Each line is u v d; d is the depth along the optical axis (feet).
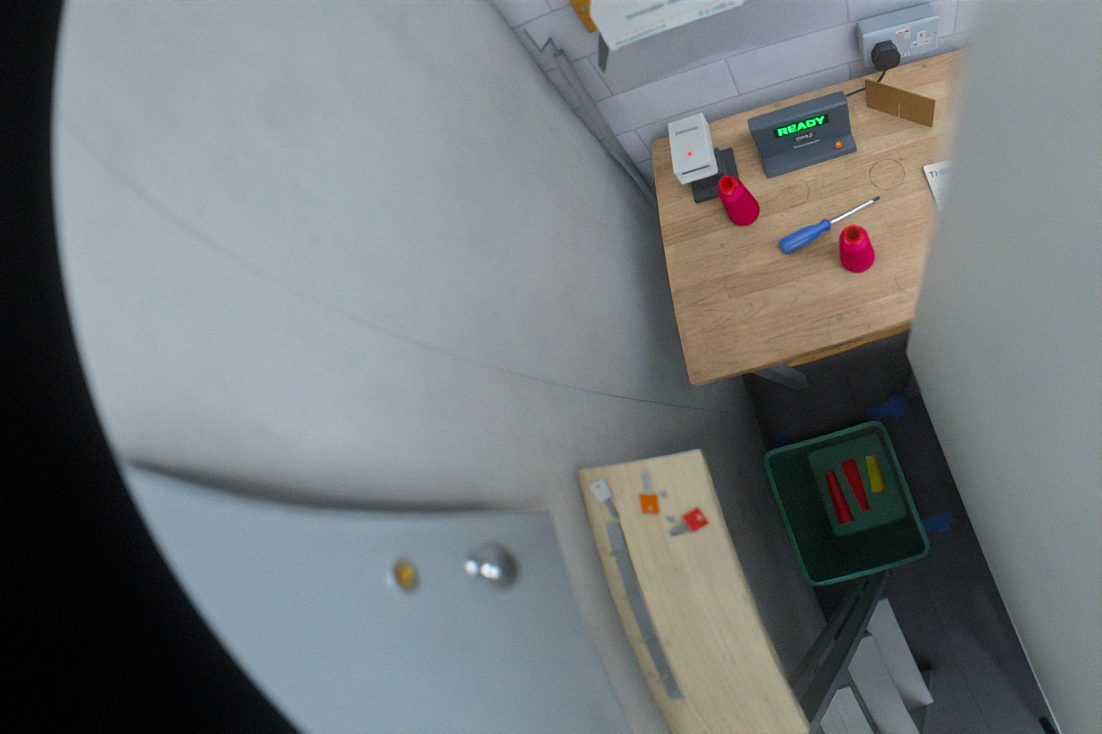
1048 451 0.537
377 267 0.882
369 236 0.882
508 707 0.343
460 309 1.202
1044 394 0.506
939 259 0.866
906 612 3.458
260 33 0.540
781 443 4.455
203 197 0.335
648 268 3.167
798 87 3.254
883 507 4.082
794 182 2.901
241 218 0.441
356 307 0.755
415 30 1.264
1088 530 0.448
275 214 0.552
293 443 0.389
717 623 1.156
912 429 4.518
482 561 0.548
